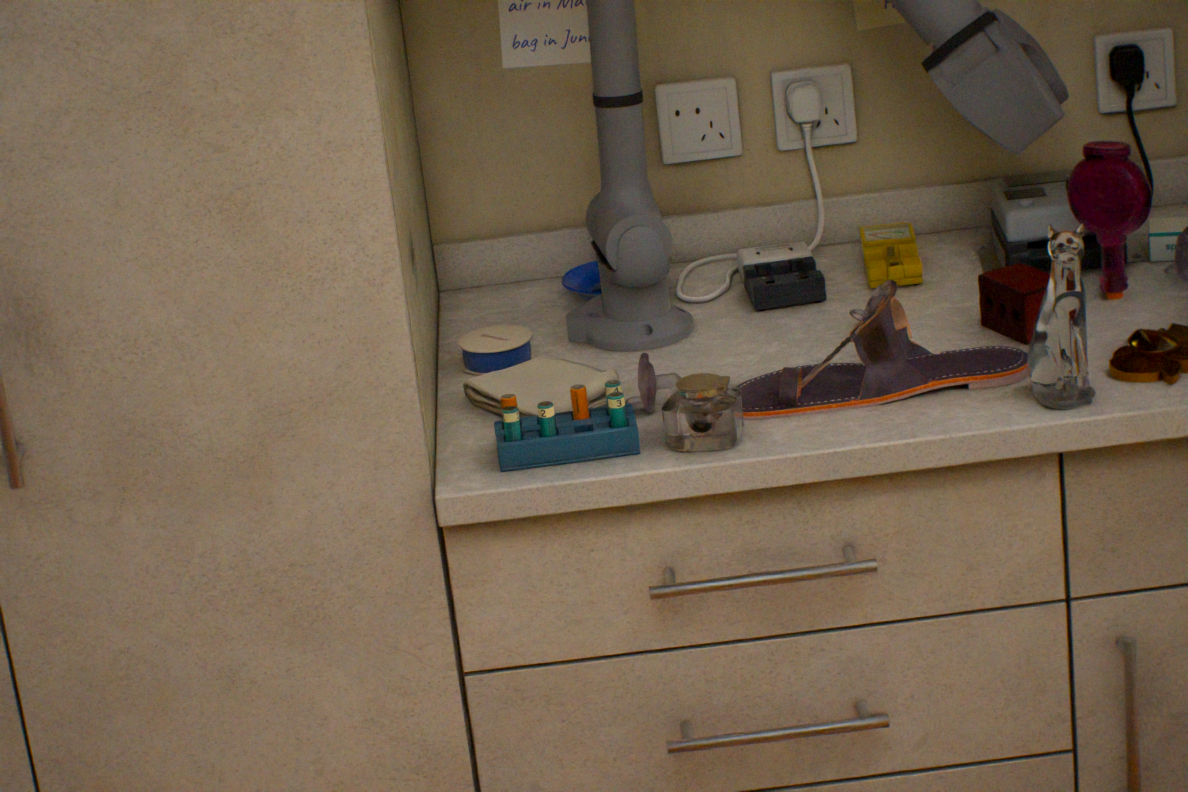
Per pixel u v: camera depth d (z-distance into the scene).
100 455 2.460
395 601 2.516
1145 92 2.935
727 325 2.781
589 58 2.912
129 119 2.357
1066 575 2.544
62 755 2.560
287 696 2.546
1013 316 2.645
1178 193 2.970
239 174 2.377
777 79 2.917
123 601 2.508
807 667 2.552
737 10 2.900
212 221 2.390
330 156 2.374
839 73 2.917
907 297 2.798
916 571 2.523
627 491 2.460
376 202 2.389
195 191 2.380
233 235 2.395
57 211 2.382
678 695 2.558
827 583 2.524
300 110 2.359
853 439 2.468
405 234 2.513
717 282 2.907
